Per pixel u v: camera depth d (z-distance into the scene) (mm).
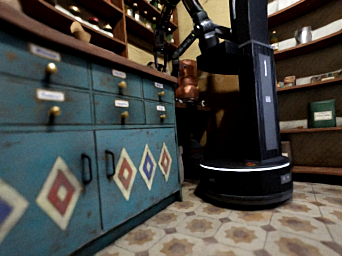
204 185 1243
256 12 1133
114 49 1523
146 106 1034
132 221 952
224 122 1961
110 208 801
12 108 552
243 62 1127
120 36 1502
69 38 667
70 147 678
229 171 1074
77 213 683
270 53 1173
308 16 1565
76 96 707
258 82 1090
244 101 1137
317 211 1006
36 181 586
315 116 1417
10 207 542
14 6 613
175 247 774
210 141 1996
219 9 1939
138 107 980
